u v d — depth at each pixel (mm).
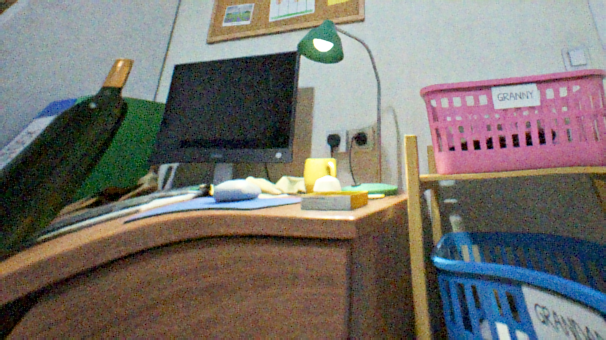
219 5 1451
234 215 433
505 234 785
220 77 1092
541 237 763
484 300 537
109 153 1057
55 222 801
